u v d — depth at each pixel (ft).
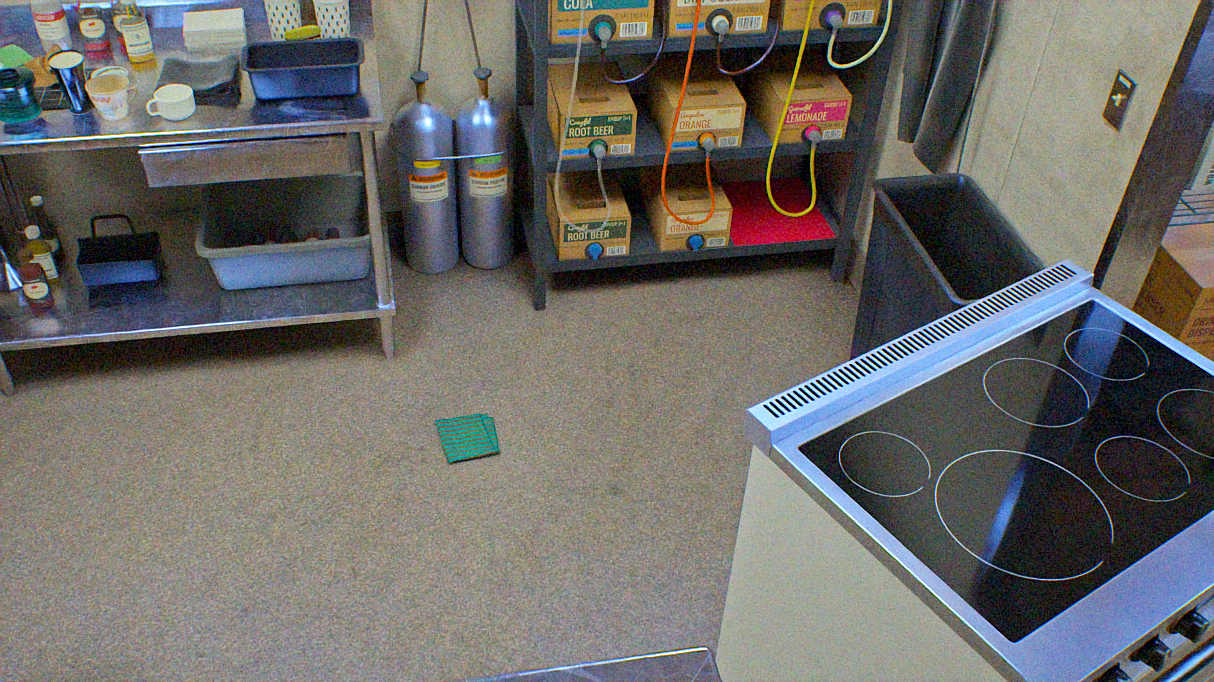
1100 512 6.521
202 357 11.844
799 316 12.631
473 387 11.609
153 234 11.798
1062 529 6.416
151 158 9.755
